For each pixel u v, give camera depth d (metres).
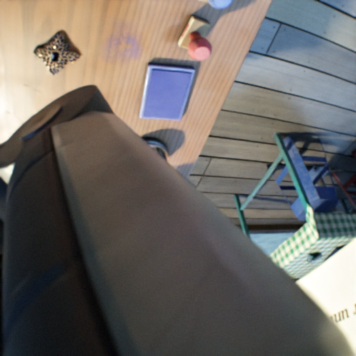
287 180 2.330
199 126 0.596
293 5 1.220
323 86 1.629
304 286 0.244
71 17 0.385
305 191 1.764
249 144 1.946
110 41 0.429
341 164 2.272
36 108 0.500
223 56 0.478
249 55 1.427
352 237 1.509
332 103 1.743
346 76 1.581
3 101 0.472
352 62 1.502
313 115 1.807
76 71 0.459
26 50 0.410
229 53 0.475
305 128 1.895
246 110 1.714
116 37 0.425
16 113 0.498
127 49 0.445
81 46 0.426
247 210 2.592
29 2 0.353
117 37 0.426
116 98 0.515
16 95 0.469
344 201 2.696
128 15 0.400
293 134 1.926
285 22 1.291
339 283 0.206
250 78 1.540
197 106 0.556
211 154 1.972
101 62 0.455
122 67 0.469
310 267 1.772
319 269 0.229
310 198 1.735
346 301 0.196
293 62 1.498
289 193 2.487
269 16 1.262
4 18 0.361
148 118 0.548
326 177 2.386
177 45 0.452
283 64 1.487
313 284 0.234
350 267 0.198
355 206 2.128
